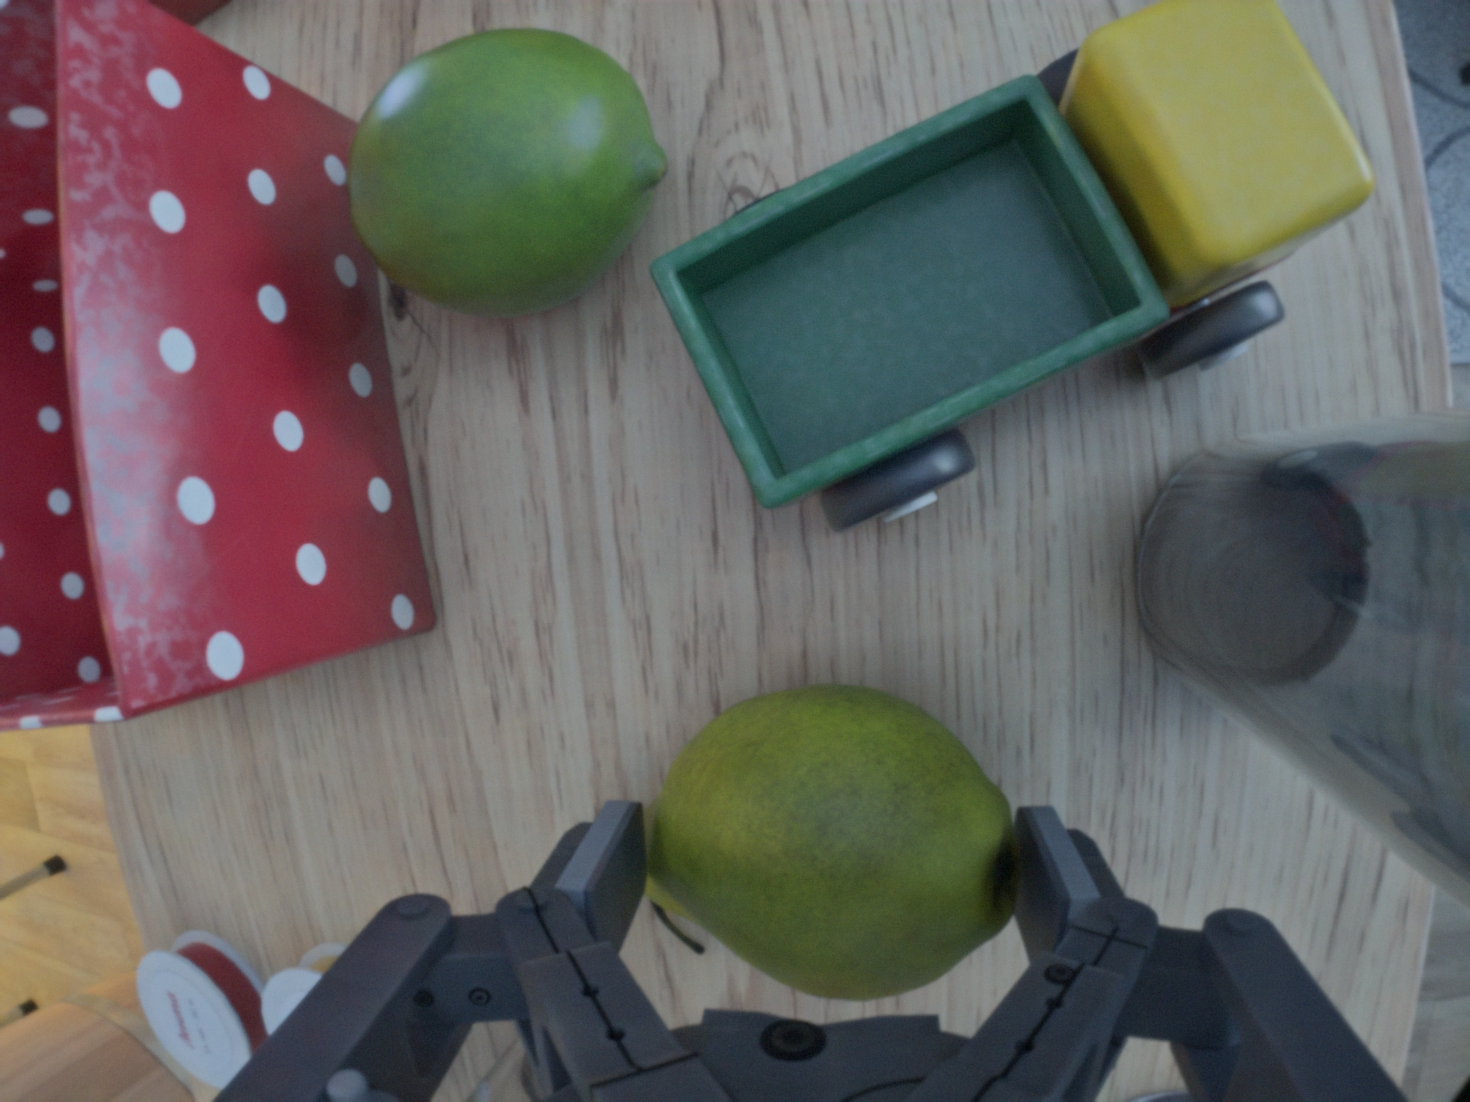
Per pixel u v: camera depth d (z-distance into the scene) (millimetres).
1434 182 763
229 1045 230
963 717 178
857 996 139
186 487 136
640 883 159
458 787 215
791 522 185
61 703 145
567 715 204
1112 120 107
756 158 180
